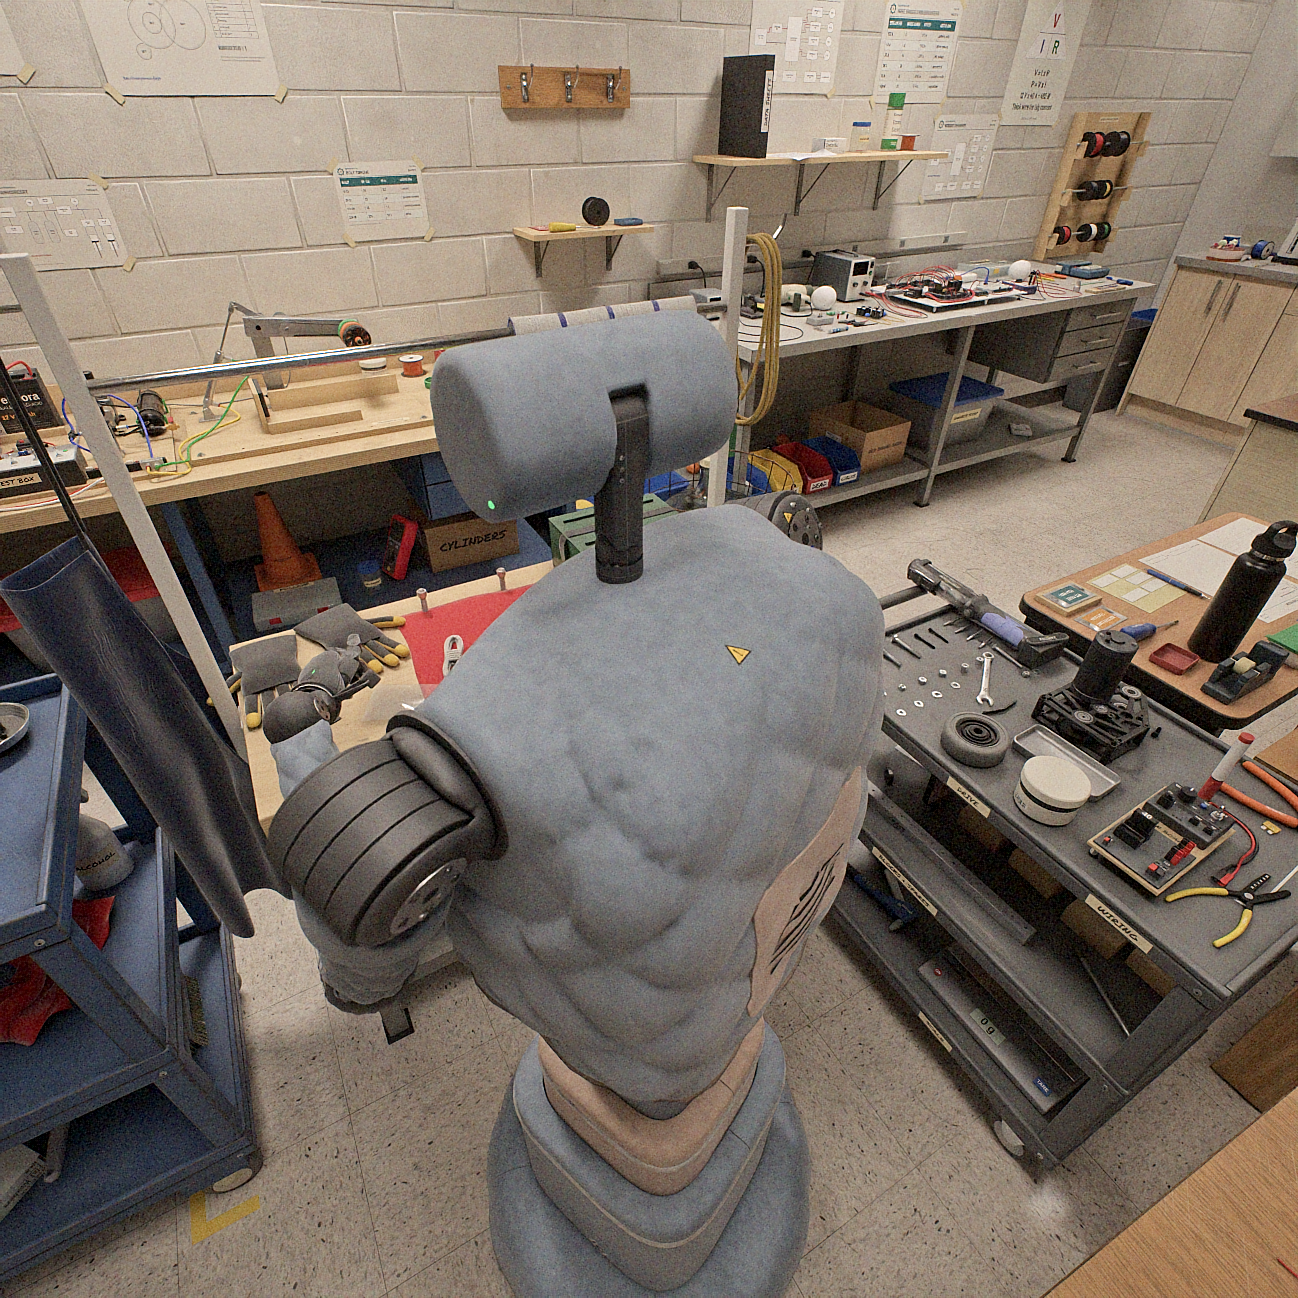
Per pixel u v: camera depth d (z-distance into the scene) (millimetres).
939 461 3487
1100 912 977
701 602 530
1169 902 969
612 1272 1087
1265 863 1019
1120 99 3671
